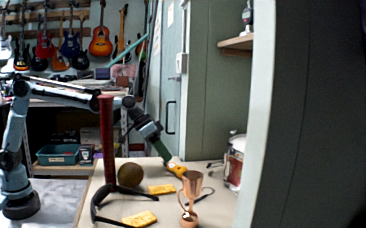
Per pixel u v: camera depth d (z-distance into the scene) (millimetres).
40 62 3208
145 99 2826
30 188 670
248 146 360
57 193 814
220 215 493
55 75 3227
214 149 833
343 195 389
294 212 360
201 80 767
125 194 573
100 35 3358
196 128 801
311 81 306
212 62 761
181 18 808
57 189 845
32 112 1629
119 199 547
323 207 379
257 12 315
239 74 790
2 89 2620
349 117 342
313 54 298
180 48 834
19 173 629
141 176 573
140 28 3554
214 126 813
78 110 2126
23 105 626
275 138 313
